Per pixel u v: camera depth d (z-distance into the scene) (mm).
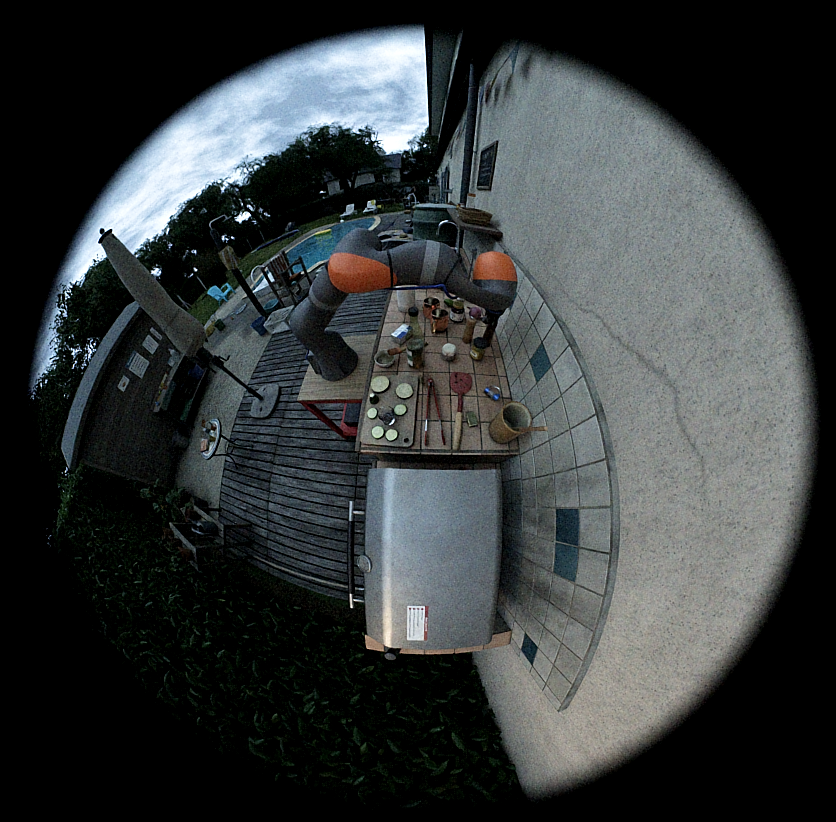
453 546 453
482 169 496
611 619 111
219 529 865
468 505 496
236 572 1004
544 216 299
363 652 662
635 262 115
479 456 706
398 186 7939
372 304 2345
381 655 666
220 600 489
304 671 310
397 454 685
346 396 907
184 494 1085
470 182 806
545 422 503
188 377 1609
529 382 598
